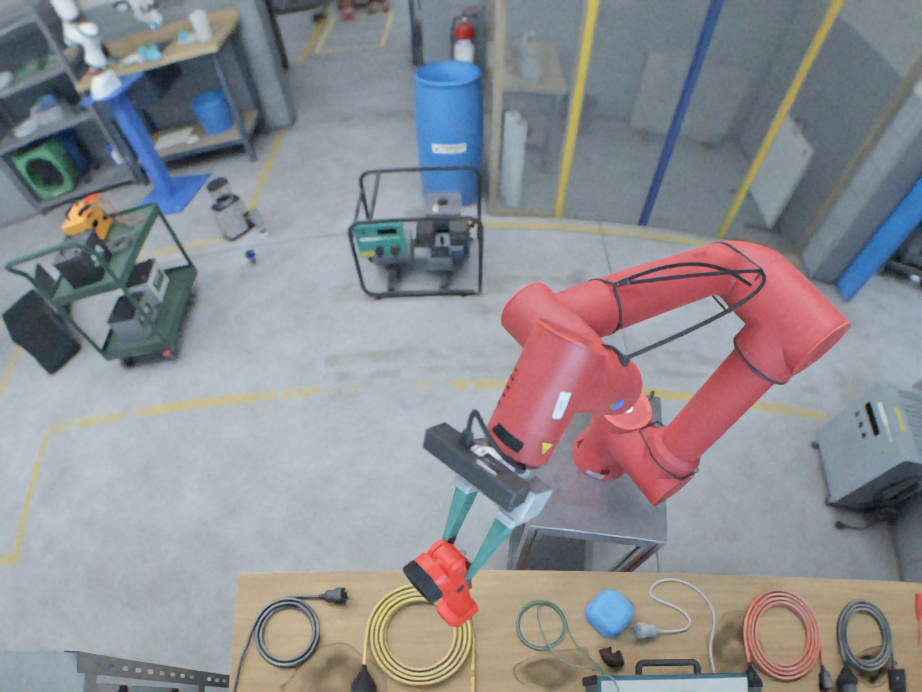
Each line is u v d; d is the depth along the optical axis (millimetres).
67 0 1212
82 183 2609
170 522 2085
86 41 1419
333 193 2514
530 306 497
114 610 2013
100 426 2209
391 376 2199
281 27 3273
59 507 2125
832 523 2031
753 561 2001
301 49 3094
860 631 1036
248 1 1772
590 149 2591
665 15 1857
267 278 2366
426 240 1969
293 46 3122
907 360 2236
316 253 2394
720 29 1872
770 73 2063
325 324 2277
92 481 2145
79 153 2457
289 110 2636
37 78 1680
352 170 2565
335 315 2288
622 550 2017
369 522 2059
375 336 2251
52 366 2255
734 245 535
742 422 2134
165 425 2190
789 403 2158
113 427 2203
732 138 2657
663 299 533
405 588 1059
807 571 1988
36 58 1755
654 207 2454
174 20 1789
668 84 2200
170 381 2244
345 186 2526
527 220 2418
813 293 504
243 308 2324
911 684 1007
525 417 447
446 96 1733
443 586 587
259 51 2113
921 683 1006
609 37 2061
